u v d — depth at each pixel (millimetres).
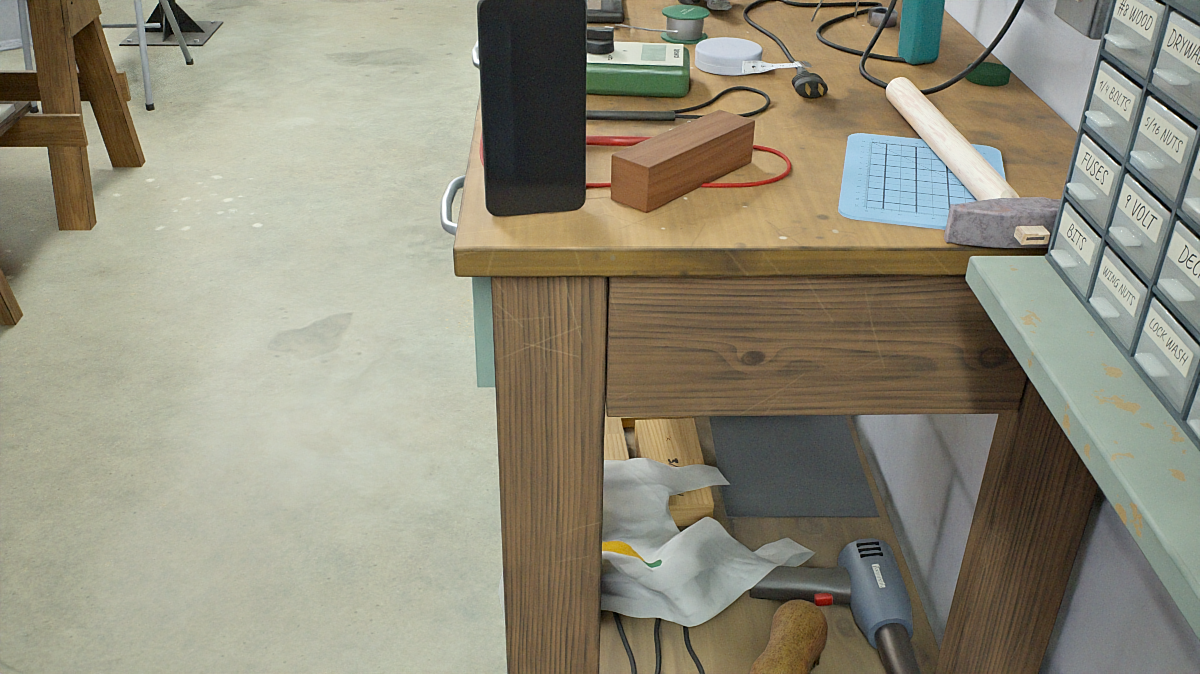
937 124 965
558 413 906
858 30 1300
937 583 1434
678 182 882
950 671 1089
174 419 2114
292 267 2637
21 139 2705
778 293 855
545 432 915
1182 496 553
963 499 1340
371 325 2418
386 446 2054
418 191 3015
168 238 2754
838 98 1099
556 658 1054
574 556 987
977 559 1017
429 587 1748
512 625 1029
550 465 933
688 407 907
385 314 2459
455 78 3809
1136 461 577
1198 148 590
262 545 1823
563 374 886
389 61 3953
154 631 1660
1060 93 1075
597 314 858
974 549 1024
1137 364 651
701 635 1379
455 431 2097
